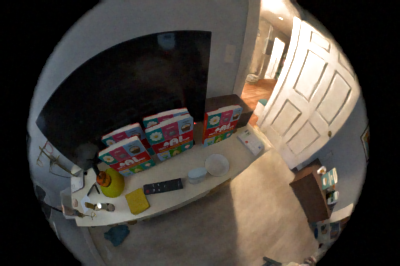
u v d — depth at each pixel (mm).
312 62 427
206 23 265
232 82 631
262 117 1611
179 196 387
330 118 495
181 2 142
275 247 612
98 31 92
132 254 568
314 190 689
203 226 917
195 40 219
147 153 367
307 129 869
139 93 279
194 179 348
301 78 690
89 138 266
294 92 876
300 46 432
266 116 1523
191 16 218
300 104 861
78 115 185
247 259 592
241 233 841
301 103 842
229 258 642
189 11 193
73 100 143
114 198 344
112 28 124
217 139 507
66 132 173
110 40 162
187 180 428
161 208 353
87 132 246
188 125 374
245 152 511
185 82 330
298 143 1057
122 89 237
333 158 581
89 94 176
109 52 134
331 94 381
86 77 136
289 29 895
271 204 1016
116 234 665
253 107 2109
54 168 240
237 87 671
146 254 621
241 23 283
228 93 701
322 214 439
